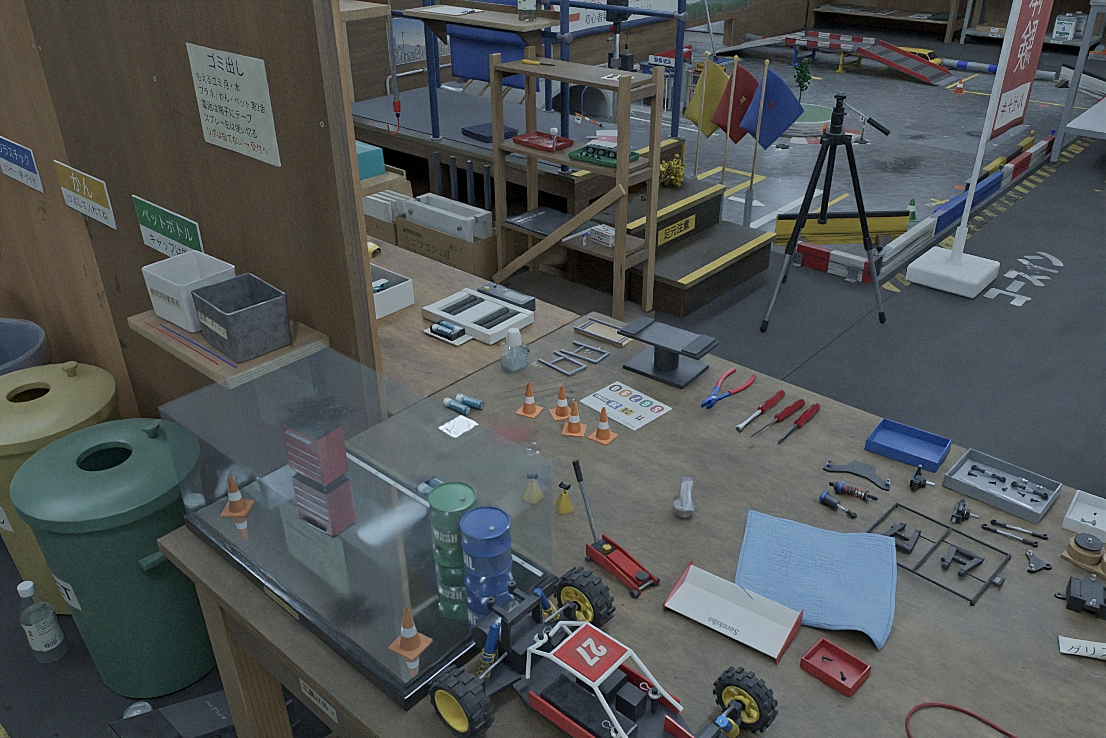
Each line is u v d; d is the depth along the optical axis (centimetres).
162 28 139.0
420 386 153.9
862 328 329.0
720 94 379.6
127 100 156.8
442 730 90.5
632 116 604.2
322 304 138.2
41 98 183.0
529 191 349.9
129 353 205.6
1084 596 103.2
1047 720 90.8
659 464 130.1
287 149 128.2
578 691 88.9
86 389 192.6
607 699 89.6
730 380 150.9
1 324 227.0
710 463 130.2
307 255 135.6
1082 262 381.2
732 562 111.8
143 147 159.6
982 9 851.5
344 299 133.3
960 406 281.7
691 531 117.1
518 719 91.6
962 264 361.2
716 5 787.7
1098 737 89.0
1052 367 302.8
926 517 118.1
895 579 108.4
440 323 170.7
